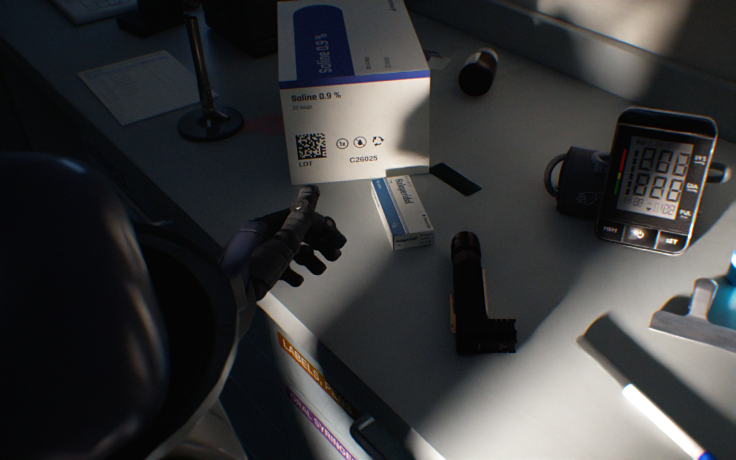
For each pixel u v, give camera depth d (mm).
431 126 1027
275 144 1002
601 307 735
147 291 202
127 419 189
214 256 866
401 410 643
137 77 1171
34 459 178
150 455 195
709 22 945
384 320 730
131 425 191
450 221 854
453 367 680
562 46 1118
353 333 718
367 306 747
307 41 919
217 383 213
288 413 996
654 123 759
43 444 178
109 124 1061
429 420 633
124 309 190
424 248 817
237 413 1222
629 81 1049
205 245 877
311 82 840
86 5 1383
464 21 1263
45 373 176
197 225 869
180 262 265
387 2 1012
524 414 635
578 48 1096
